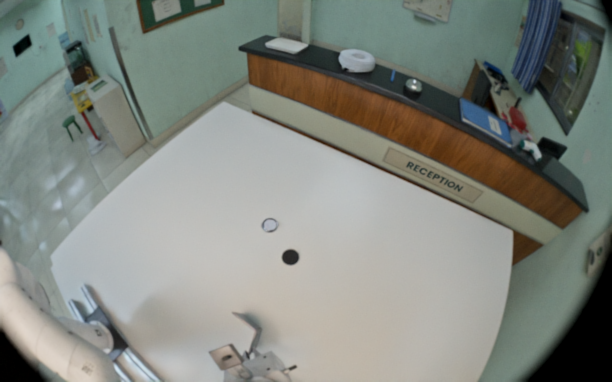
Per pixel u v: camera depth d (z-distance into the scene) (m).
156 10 1.451
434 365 0.294
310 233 0.714
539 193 0.570
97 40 1.549
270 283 0.585
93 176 1.739
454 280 0.521
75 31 2.351
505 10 1.661
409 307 0.488
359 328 0.463
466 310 0.417
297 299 0.547
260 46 1.163
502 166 0.697
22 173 1.558
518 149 0.607
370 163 1.203
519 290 0.602
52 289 0.757
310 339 0.448
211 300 0.529
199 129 1.086
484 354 0.233
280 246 0.679
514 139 0.655
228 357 0.207
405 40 3.057
